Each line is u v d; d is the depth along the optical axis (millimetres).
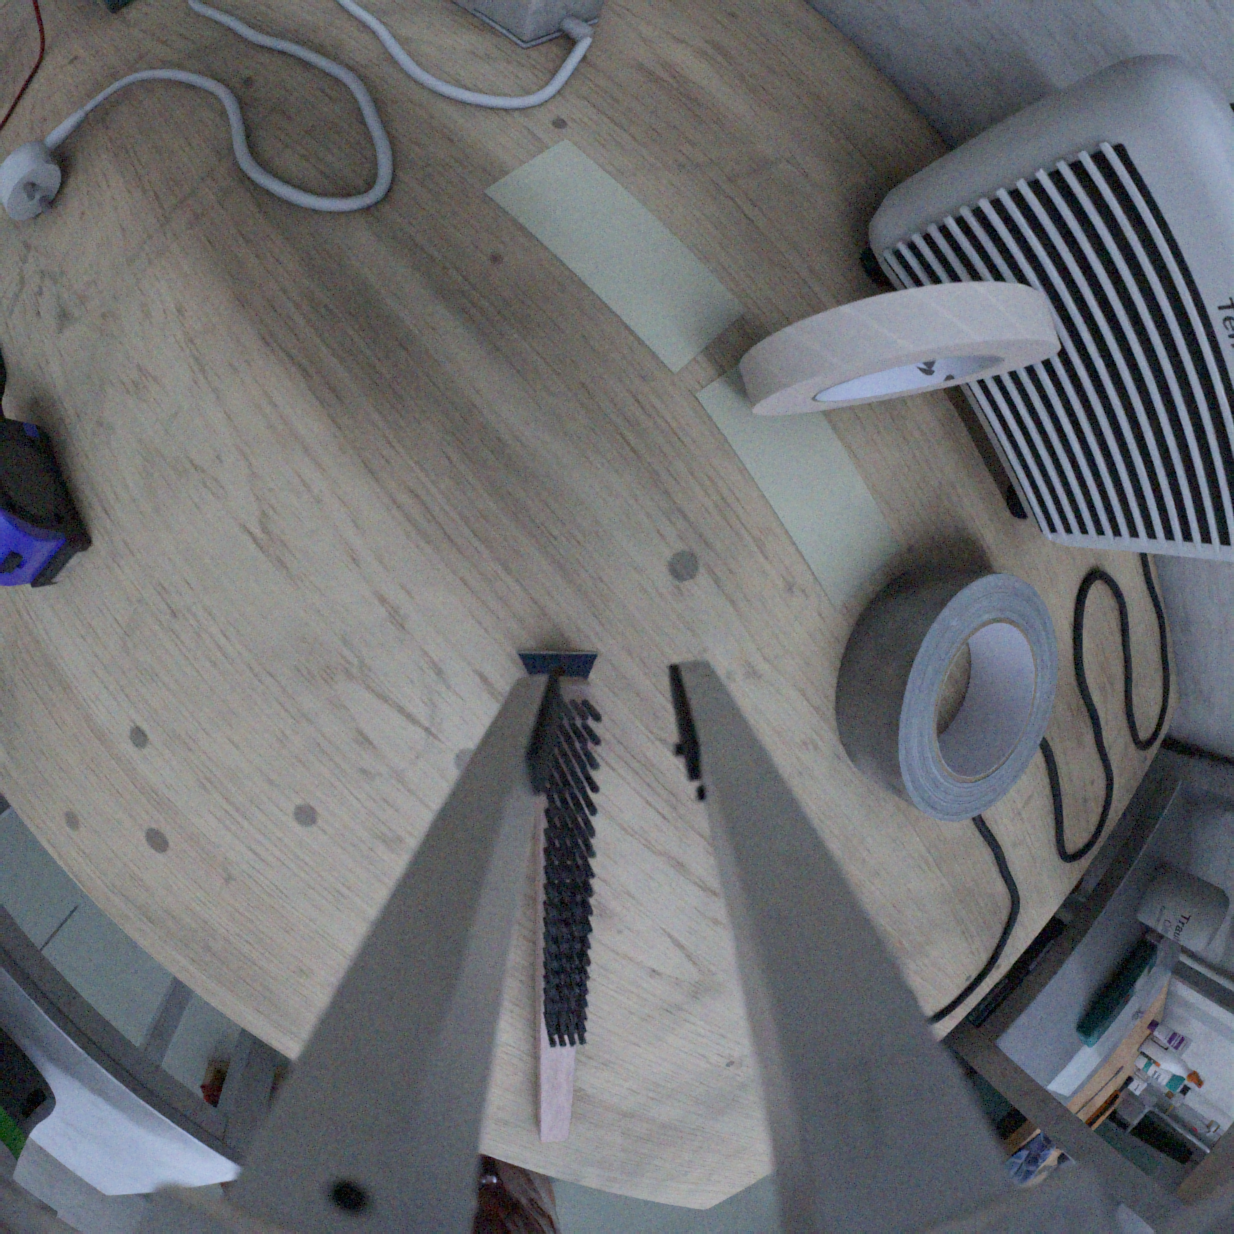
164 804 211
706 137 226
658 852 268
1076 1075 508
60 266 158
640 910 271
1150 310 124
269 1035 234
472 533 230
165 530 198
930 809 243
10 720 182
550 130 210
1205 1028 561
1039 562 307
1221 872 422
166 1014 524
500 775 79
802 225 244
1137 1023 623
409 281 209
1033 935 376
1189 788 389
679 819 268
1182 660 379
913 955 330
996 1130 669
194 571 204
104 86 133
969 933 345
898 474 272
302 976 235
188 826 215
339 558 219
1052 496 241
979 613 235
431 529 226
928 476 277
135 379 184
